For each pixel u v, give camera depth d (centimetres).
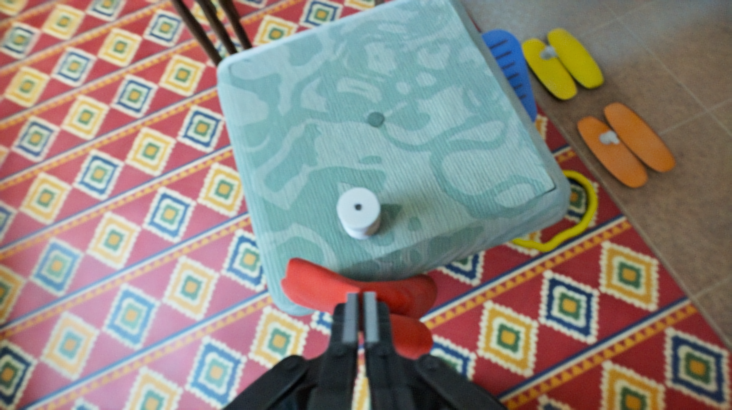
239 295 67.7
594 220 66.6
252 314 66.3
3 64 91.7
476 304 63.6
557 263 64.7
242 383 62.7
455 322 63.0
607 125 73.0
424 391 11.1
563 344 60.4
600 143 71.0
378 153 35.4
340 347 12.0
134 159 79.3
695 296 61.6
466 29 39.4
